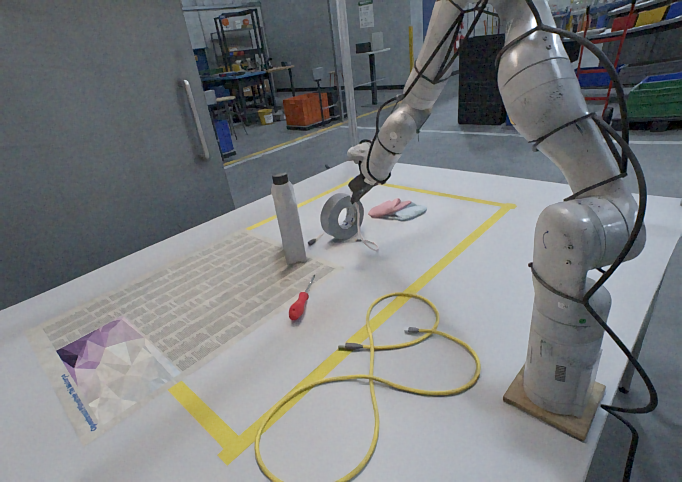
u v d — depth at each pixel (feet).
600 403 2.022
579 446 1.843
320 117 22.225
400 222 4.165
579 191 1.649
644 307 2.596
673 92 13.198
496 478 1.758
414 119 2.688
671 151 11.947
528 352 1.992
